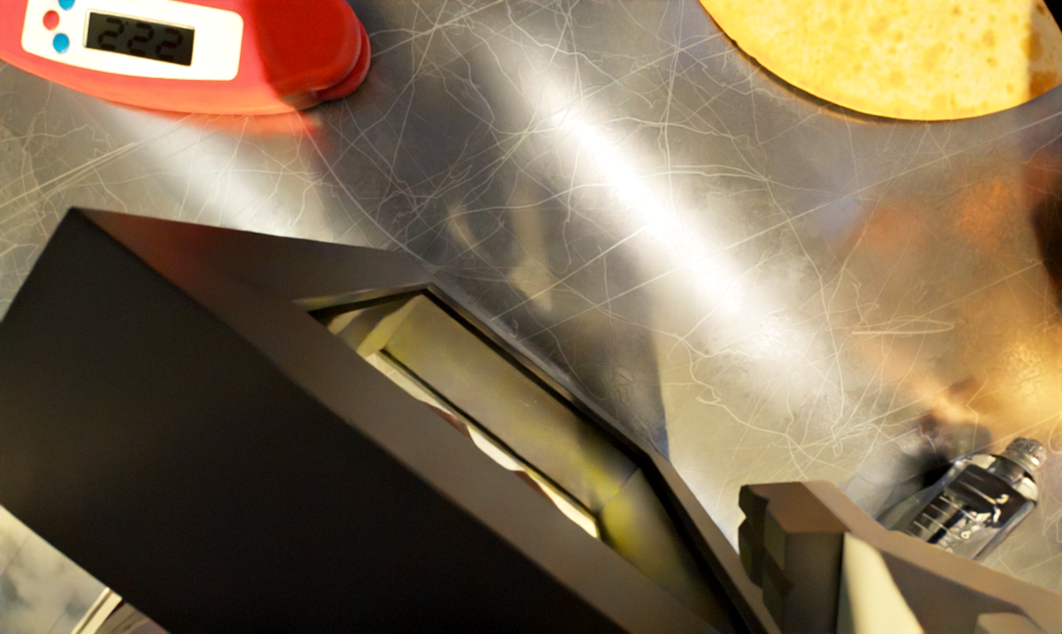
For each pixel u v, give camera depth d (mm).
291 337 50
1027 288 159
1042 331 160
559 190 159
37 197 163
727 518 171
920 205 156
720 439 168
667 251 160
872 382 164
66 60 141
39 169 162
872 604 67
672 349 164
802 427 167
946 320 161
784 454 168
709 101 154
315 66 139
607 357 165
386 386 57
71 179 162
